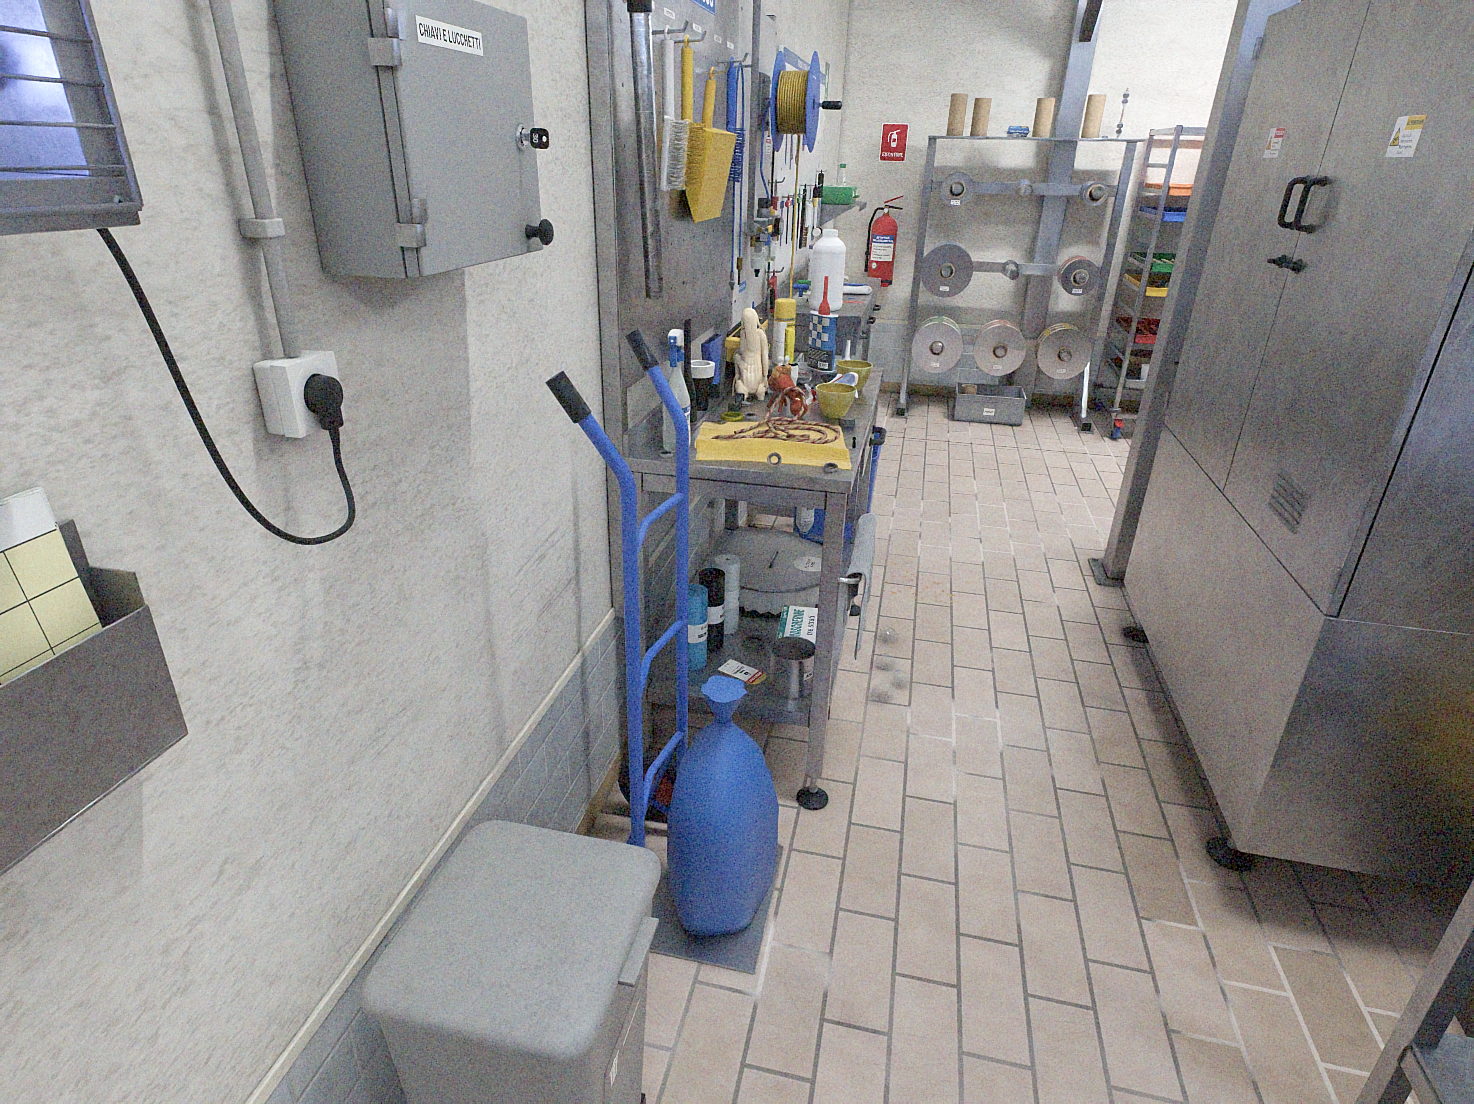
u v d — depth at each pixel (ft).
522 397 4.567
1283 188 6.319
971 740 7.587
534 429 4.757
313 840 3.275
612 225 5.233
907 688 8.303
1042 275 16.629
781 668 6.505
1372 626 4.924
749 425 6.616
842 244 10.892
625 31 5.019
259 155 2.520
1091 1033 5.080
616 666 6.650
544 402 4.845
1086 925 5.790
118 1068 2.525
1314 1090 4.815
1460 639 4.846
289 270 2.810
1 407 1.983
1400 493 4.598
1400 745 5.183
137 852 2.494
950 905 5.911
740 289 8.877
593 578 5.967
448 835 4.274
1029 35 15.475
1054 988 5.346
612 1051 3.604
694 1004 5.181
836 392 6.993
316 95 2.705
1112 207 16.302
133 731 2.240
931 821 6.650
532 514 4.860
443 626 4.035
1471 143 4.151
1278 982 5.435
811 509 8.818
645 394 6.637
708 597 6.989
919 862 6.262
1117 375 16.186
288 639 3.006
